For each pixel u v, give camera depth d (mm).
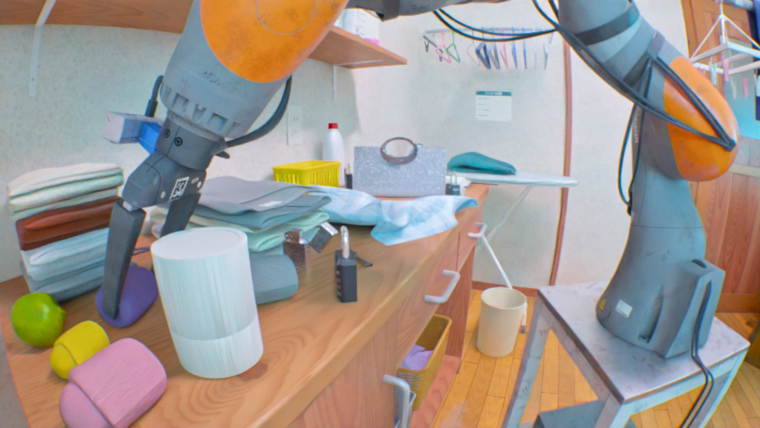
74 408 120
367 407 388
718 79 1108
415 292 525
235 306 233
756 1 369
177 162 263
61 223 278
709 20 1036
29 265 241
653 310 413
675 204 416
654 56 323
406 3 320
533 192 1829
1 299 252
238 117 263
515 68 1729
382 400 435
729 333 350
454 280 637
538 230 1854
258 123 875
